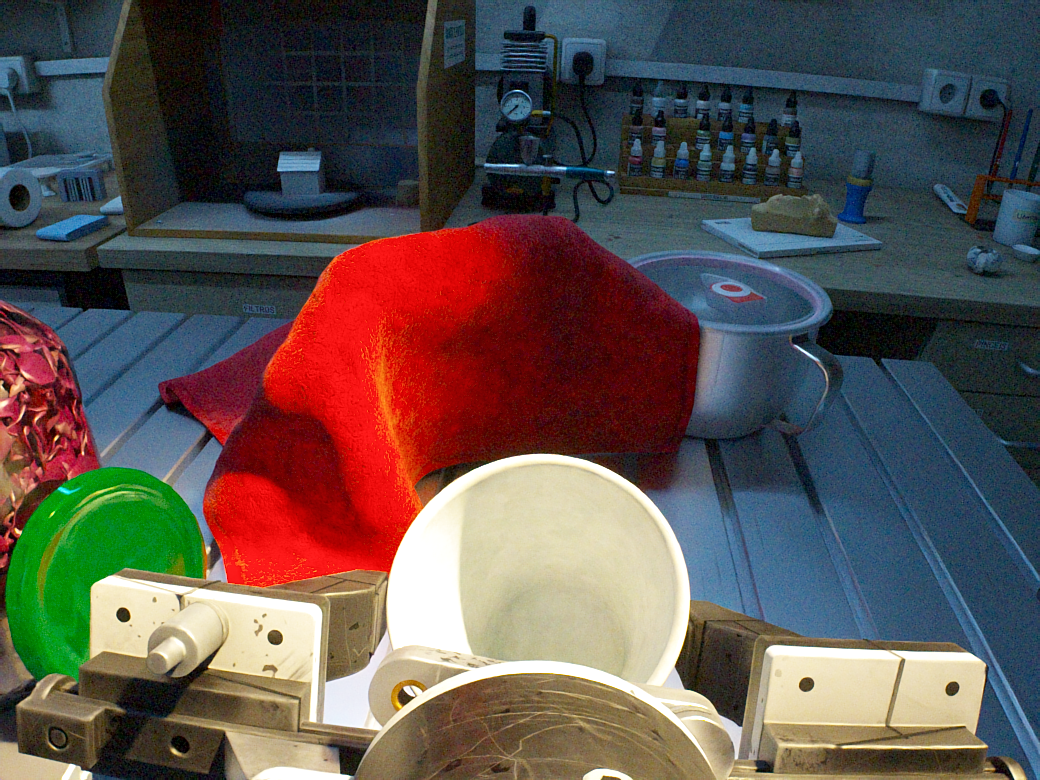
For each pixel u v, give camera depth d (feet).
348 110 3.678
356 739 0.376
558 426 1.577
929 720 0.396
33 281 3.514
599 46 4.238
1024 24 4.019
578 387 1.536
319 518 1.294
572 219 3.432
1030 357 2.921
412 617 0.632
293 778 0.314
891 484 1.611
